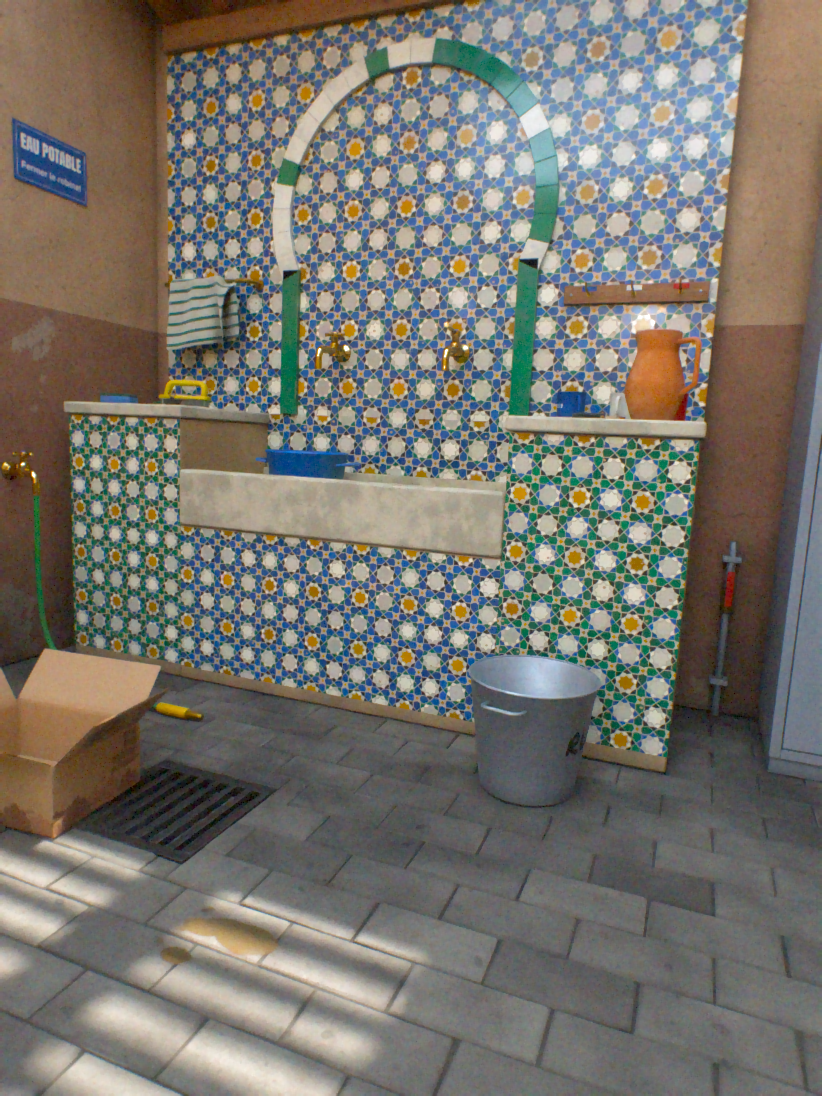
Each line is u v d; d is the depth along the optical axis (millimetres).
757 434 1943
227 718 1855
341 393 2321
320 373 2340
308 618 1955
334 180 2241
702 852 1334
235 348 2448
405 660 1861
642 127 1901
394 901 1148
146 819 1372
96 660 1579
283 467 2061
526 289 2047
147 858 1232
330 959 1016
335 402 2333
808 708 1630
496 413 2140
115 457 2137
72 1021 889
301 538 1934
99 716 1505
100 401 2204
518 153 2026
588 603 1668
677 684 2101
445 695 1831
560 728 1422
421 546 1796
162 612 2142
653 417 1616
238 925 1073
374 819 1394
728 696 2052
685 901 1183
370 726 1847
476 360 2143
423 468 2248
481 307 2118
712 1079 852
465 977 997
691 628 2067
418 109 2116
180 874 1192
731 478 1980
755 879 1257
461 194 2100
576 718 1433
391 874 1219
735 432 1963
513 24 1989
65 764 1288
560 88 1965
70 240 2244
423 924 1096
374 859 1266
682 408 1797
